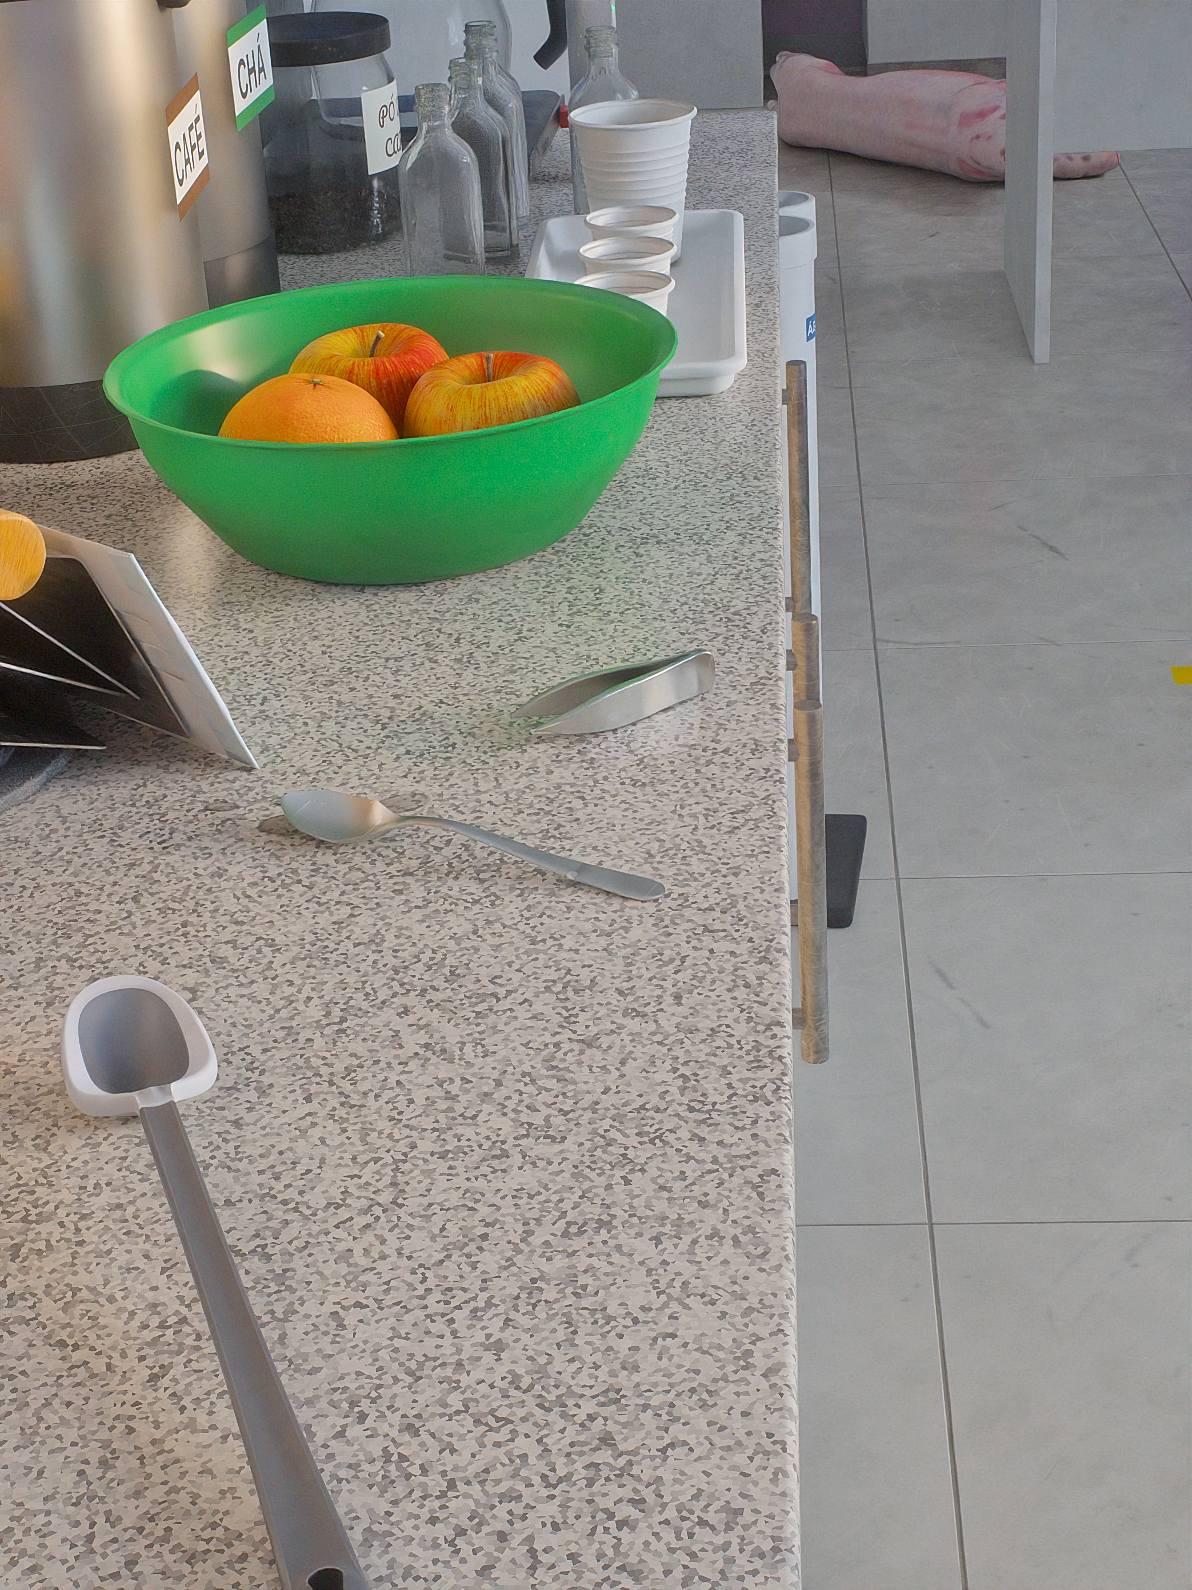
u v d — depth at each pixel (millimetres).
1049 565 3428
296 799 831
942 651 3193
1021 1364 1968
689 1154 654
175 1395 580
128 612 847
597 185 1393
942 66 6122
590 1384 575
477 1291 608
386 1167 656
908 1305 2040
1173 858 2678
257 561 1023
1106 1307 2024
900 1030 2408
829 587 3403
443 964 747
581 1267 614
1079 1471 1858
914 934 2567
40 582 871
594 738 880
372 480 954
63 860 820
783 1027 706
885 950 2542
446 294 1138
